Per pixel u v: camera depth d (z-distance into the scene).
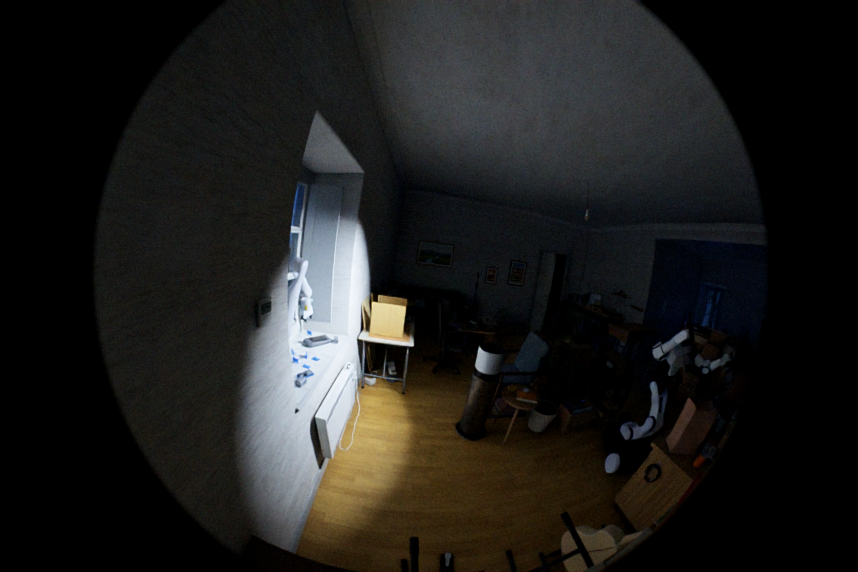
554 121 1.486
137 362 0.144
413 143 2.539
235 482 0.335
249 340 0.590
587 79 0.857
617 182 2.156
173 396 0.229
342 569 0.264
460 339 3.015
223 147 0.355
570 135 1.609
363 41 0.844
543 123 1.574
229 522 0.197
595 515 0.696
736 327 1.760
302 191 1.622
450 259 5.292
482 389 1.732
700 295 3.348
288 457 0.740
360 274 2.182
